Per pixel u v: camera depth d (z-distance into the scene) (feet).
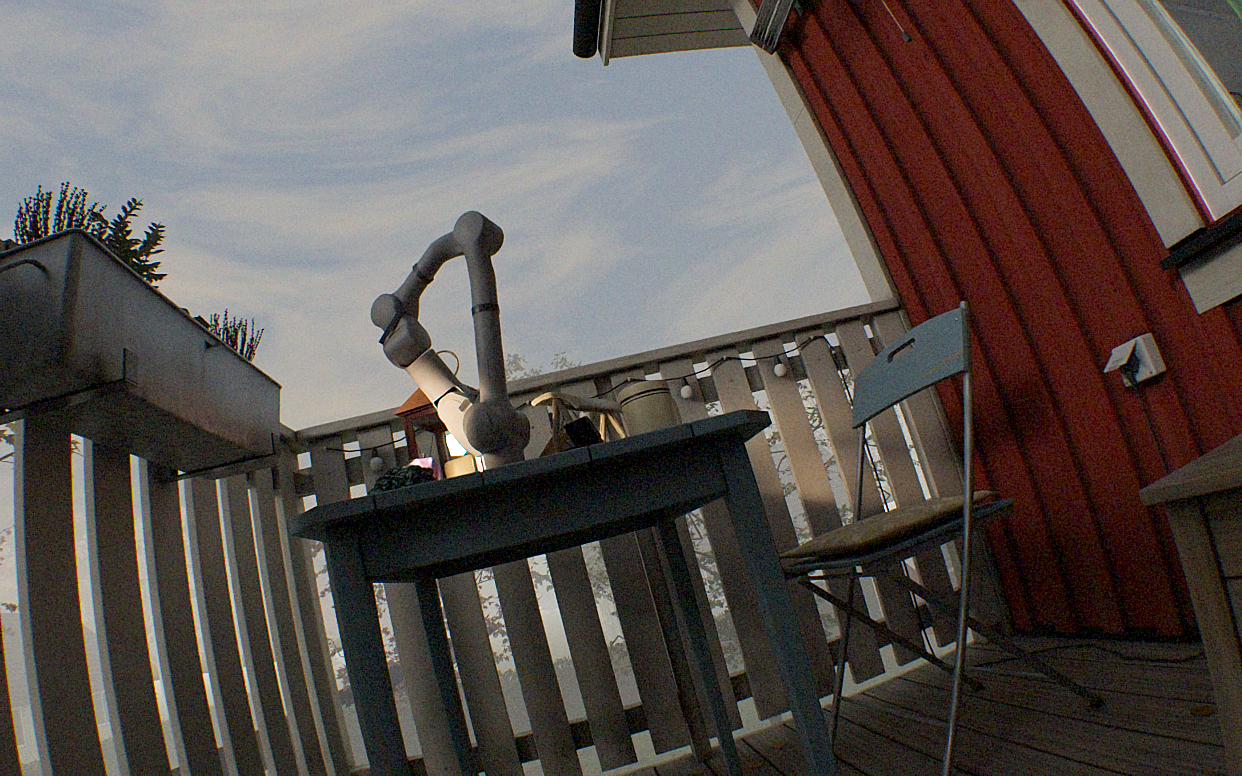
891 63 5.258
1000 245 4.579
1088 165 3.531
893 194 5.721
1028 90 3.842
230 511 3.735
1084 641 4.183
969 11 4.074
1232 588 1.529
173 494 3.076
